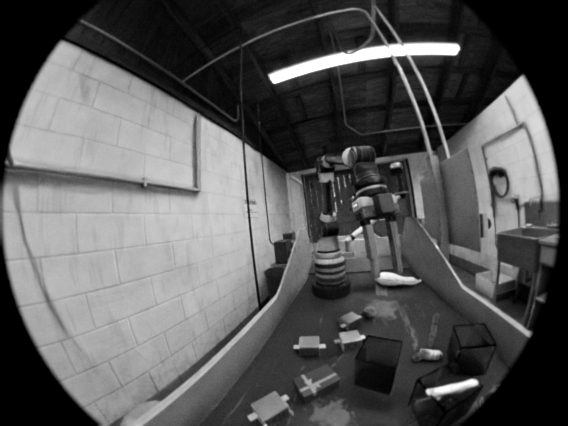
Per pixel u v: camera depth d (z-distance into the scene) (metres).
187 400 0.173
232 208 1.835
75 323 0.417
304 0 1.075
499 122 1.015
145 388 0.599
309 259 1.078
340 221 3.765
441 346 0.246
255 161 2.474
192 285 1.195
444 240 0.538
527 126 0.621
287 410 0.187
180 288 1.088
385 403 0.171
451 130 2.426
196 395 0.191
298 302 0.651
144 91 0.887
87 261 0.561
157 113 1.013
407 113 2.345
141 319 0.763
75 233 0.524
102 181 0.676
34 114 0.272
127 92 0.768
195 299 1.192
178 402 0.158
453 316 0.323
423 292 0.512
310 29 1.391
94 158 0.627
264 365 0.324
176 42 1.121
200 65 1.474
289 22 1.325
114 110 0.707
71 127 0.482
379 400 0.181
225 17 1.230
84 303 0.494
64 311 0.387
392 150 3.111
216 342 1.279
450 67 1.237
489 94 1.409
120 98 0.730
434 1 0.679
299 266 0.848
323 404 0.203
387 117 2.347
